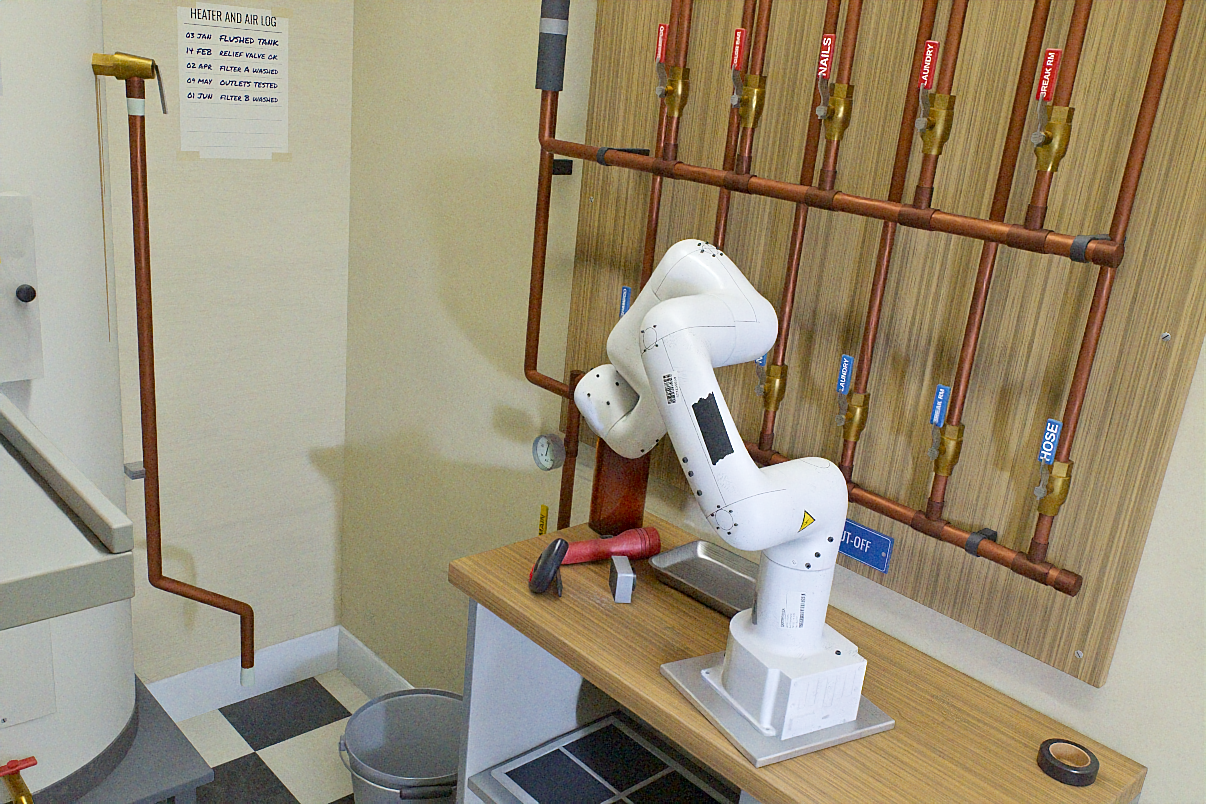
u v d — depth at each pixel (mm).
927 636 1363
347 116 2204
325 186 2218
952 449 1230
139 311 1542
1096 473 1153
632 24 1561
